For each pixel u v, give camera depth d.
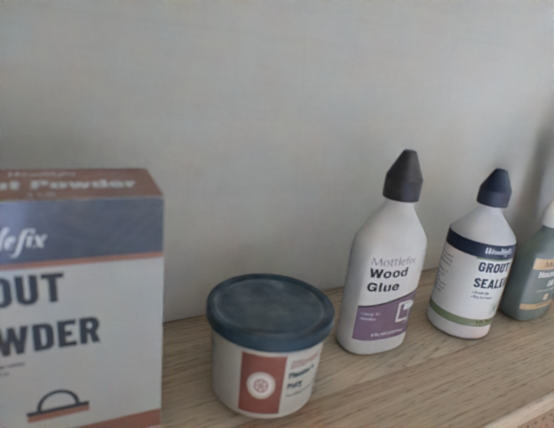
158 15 0.301
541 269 0.434
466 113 0.485
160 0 0.298
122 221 0.227
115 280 0.237
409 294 0.368
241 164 0.373
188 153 0.346
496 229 0.384
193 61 0.323
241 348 0.280
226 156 0.363
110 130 0.312
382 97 0.421
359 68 0.396
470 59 0.459
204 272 0.393
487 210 0.388
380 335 0.370
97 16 0.284
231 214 0.385
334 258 0.466
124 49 0.298
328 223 0.444
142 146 0.327
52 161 0.301
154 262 0.242
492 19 0.454
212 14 0.318
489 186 0.382
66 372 0.244
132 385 0.265
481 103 0.492
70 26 0.279
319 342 0.285
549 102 0.552
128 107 0.313
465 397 0.342
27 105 0.282
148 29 0.301
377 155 0.444
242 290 0.322
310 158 0.405
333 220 0.446
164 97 0.322
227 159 0.365
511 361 0.391
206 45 0.324
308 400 0.320
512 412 0.333
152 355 0.263
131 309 0.247
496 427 0.325
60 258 0.220
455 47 0.443
